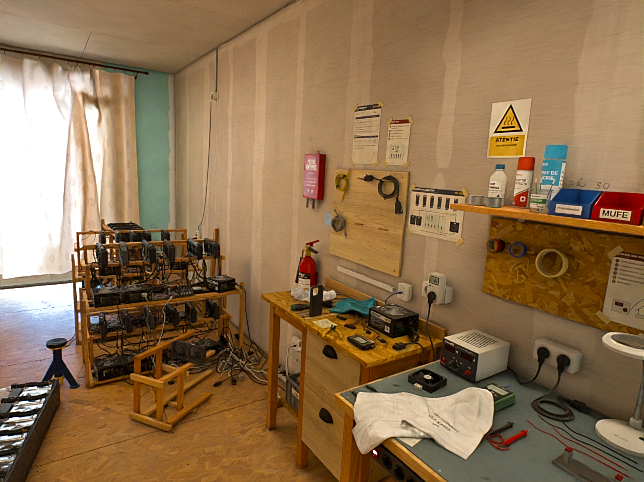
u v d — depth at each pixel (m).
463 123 1.622
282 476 1.990
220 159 3.880
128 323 2.856
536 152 1.388
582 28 1.251
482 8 1.527
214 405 2.542
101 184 4.610
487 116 1.534
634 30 1.143
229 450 2.150
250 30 3.188
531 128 1.398
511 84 1.449
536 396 1.327
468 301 1.647
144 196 5.087
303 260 2.505
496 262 1.512
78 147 4.077
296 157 2.710
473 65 1.571
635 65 1.145
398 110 1.914
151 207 5.156
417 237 1.857
